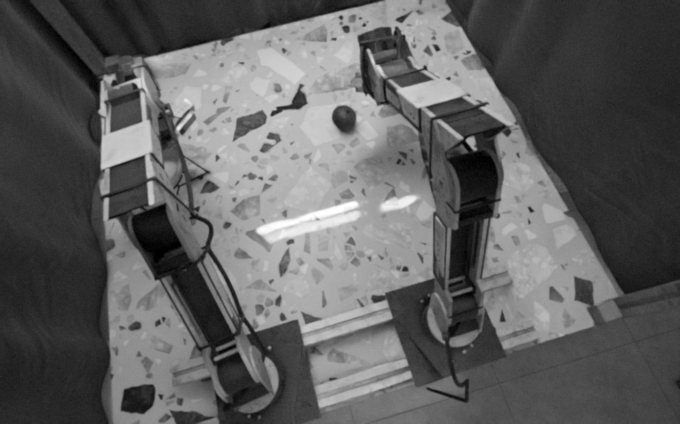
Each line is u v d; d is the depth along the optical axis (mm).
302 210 879
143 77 582
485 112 400
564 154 838
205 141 967
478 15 994
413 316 715
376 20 1113
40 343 608
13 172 687
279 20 1112
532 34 816
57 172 807
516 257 815
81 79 1032
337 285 806
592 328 1501
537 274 798
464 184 405
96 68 1033
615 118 685
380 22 1109
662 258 665
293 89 1023
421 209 868
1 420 524
